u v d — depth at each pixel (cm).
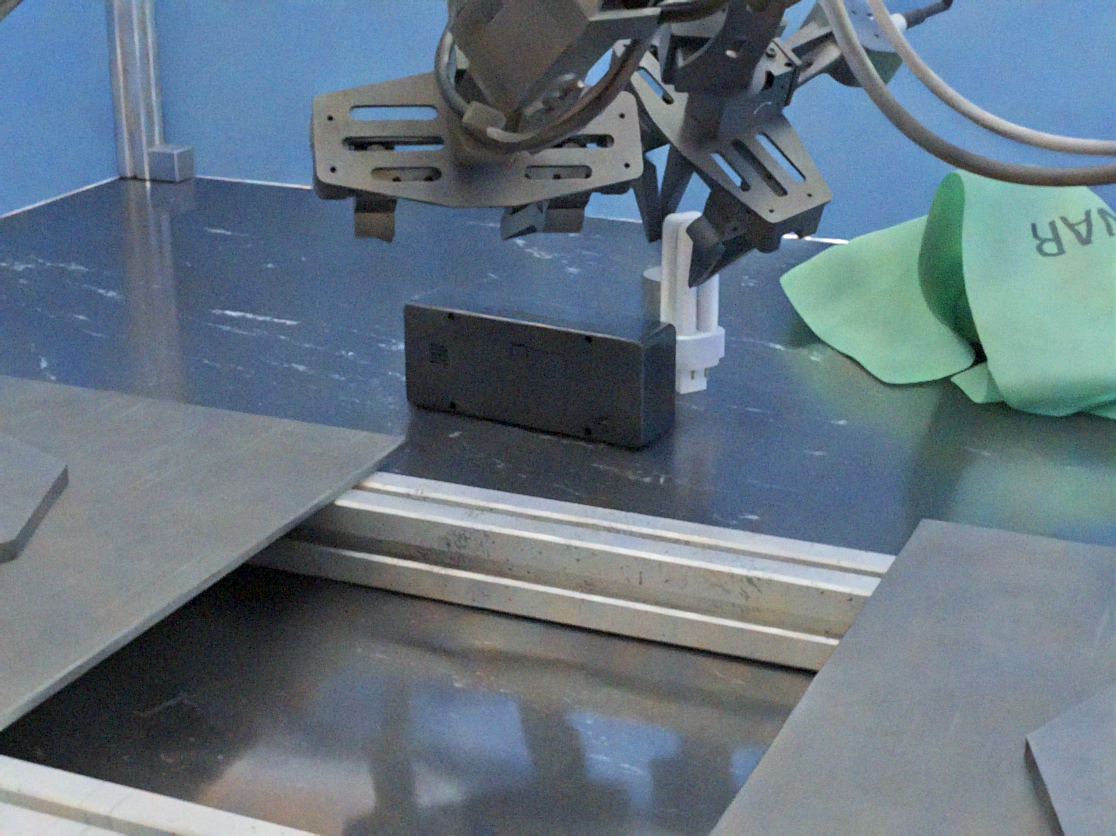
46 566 77.7
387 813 68.7
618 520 83.6
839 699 66.9
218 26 160.6
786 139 101.1
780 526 93.2
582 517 83.9
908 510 95.1
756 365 116.7
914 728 65.0
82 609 73.9
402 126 87.1
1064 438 104.6
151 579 76.5
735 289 132.4
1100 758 61.3
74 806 61.9
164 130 166.0
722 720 75.1
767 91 99.6
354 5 154.8
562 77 76.6
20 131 153.3
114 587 75.8
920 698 67.0
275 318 126.2
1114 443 103.9
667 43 95.9
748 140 100.7
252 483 86.2
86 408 95.7
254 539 80.2
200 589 76.6
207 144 164.7
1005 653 70.2
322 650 80.9
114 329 124.0
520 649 80.9
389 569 85.8
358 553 86.4
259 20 158.8
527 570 83.7
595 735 74.0
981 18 135.2
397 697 76.9
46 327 124.5
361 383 113.7
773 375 114.9
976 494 97.0
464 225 149.5
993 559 78.1
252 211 154.0
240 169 164.1
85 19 158.9
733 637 79.7
